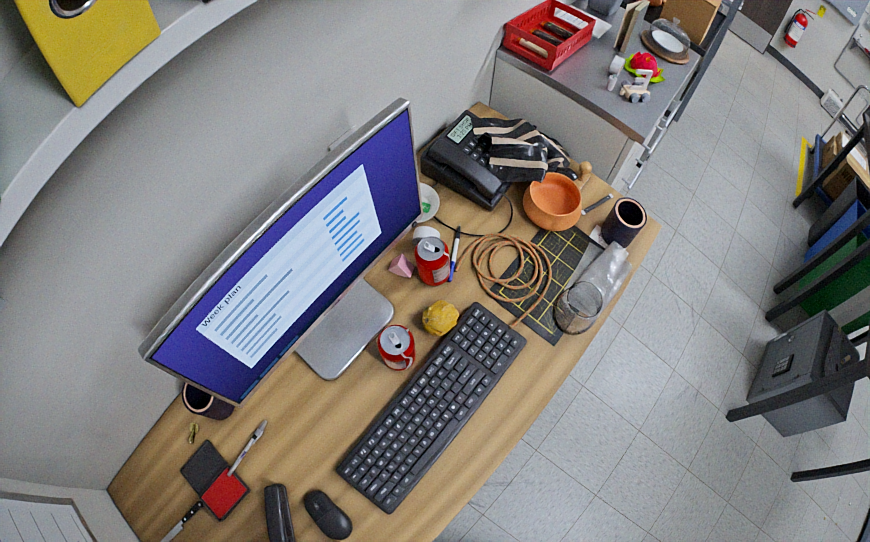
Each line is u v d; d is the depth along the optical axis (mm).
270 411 810
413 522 735
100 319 514
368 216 680
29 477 445
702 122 2183
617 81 983
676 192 1949
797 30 2194
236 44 453
